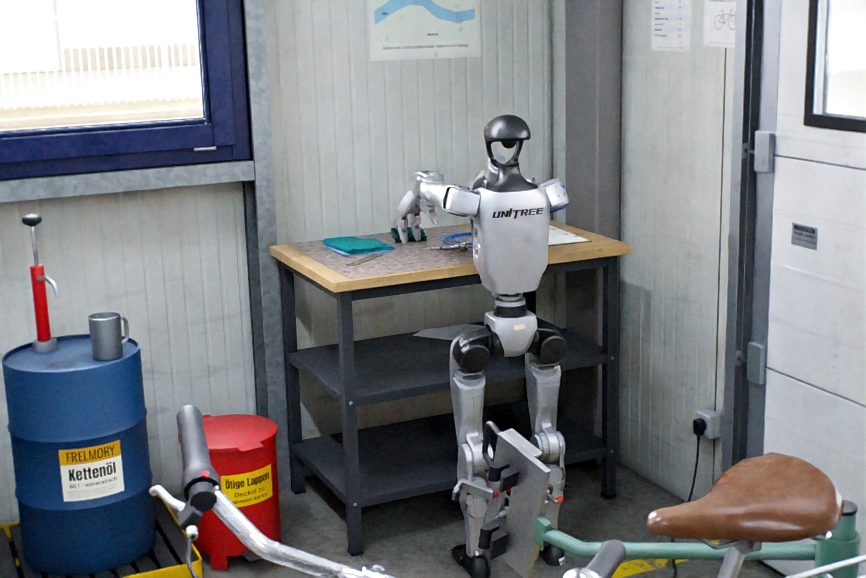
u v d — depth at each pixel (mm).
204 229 4073
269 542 1385
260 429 3682
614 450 4070
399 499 4137
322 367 3922
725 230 3696
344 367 3592
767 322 3442
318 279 3607
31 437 3395
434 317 4503
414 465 3949
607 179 4146
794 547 2373
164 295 4061
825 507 1682
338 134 4204
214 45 3831
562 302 4639
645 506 4031
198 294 4109
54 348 3571
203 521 3642
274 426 3724
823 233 3197
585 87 4121
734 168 3432
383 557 3718
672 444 4092
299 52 4087
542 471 2496
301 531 3912
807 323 3295
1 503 3973
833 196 3147
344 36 4142
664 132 3916
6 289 3846
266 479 3660
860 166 3049
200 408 4193
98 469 3425
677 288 3955
